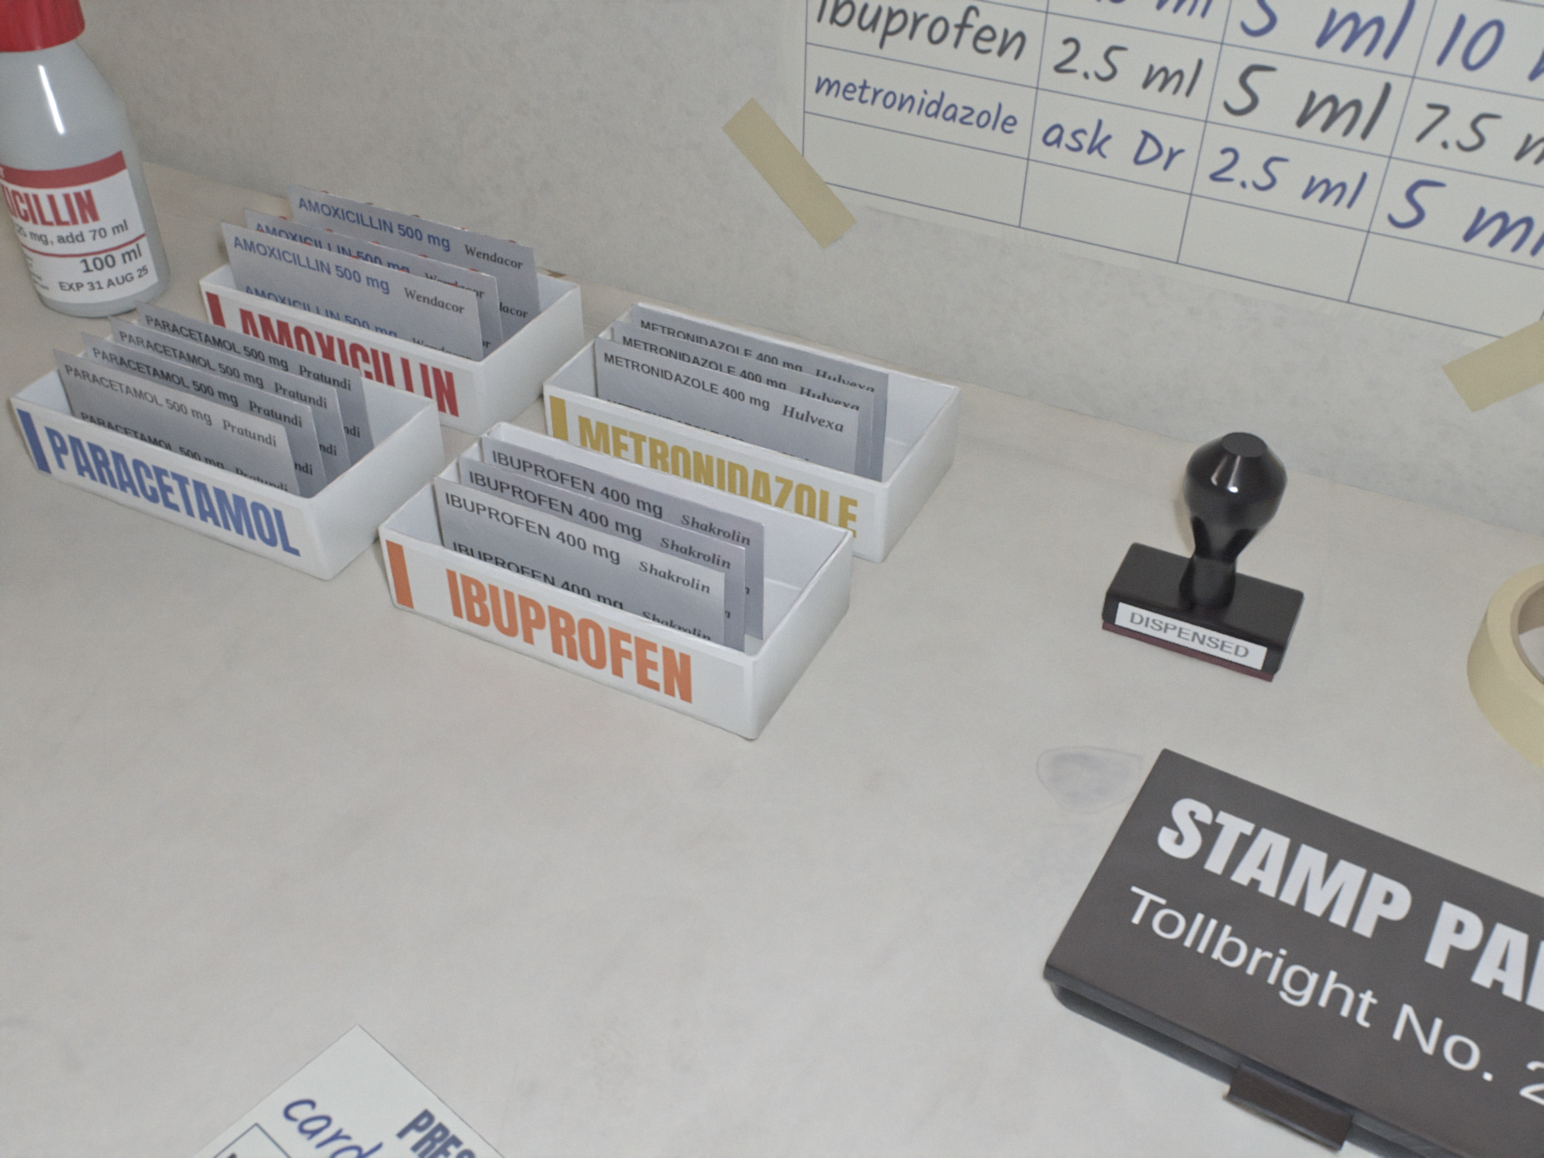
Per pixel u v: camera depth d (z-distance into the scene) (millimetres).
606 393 493
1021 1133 322
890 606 453
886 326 571
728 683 399
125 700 419
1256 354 509
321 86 630
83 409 483
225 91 657
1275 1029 324
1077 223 510
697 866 376
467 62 589
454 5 576
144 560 466
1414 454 504
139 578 459
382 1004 345
